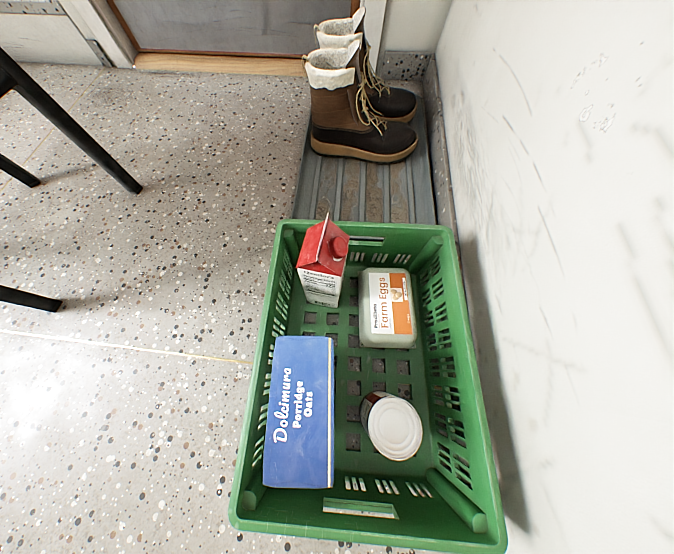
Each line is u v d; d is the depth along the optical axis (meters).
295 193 0.605
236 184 0.658
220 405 0.442
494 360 0.343
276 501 0.286
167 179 0.671
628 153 0.202
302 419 0.236
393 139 0.619
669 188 0.174
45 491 0.396
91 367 0.474
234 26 0.794
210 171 0.680
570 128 0.259
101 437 0.425
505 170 0.360
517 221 0.324
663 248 0.174
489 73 0.430
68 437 0.427
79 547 0.368
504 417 0.313
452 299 0.357
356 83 0.514
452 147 0.557
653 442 0.170
